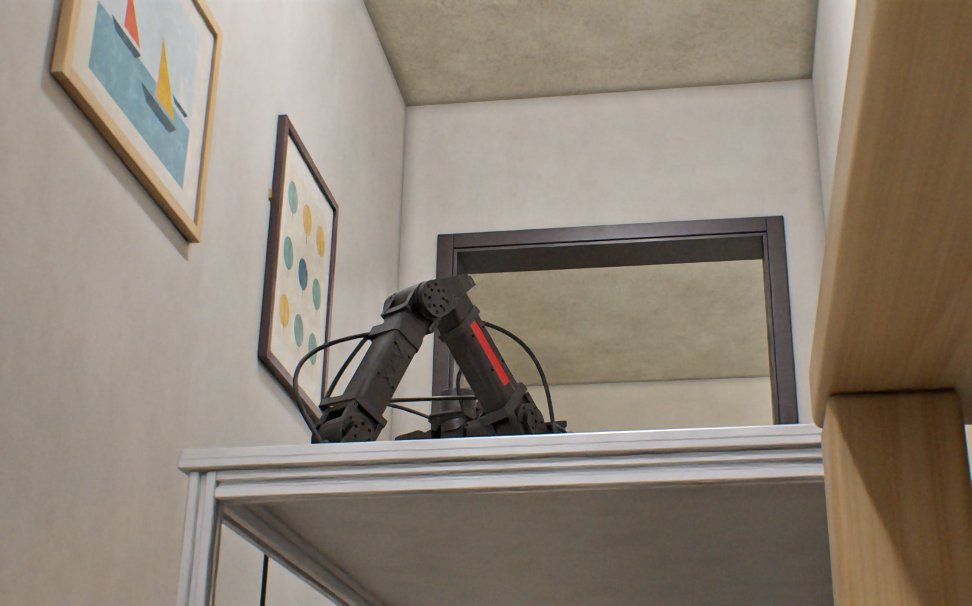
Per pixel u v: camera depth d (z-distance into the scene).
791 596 2.043
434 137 4.350
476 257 4.209
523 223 4.188
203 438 2.523
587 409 7.736
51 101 1.995
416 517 1.660
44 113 1.972
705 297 6.690
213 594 1.461
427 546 1.791
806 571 1.894
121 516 2.161
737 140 4.191
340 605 1.990
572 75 4.234
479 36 4.051
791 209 4.078
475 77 4.250
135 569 2.203
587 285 6.580
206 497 1.479
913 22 0.231
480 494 1.453
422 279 4.165
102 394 2.115
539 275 6.483
